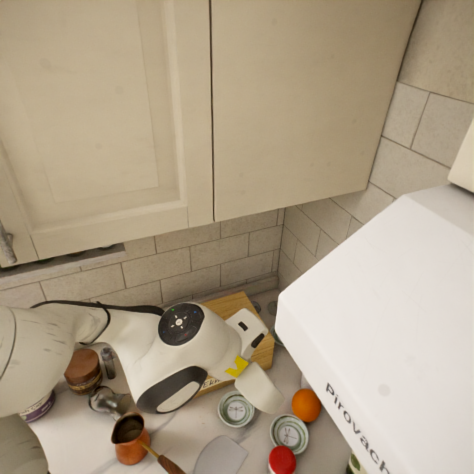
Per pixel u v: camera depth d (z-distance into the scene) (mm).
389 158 768
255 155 669
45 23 457
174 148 608
